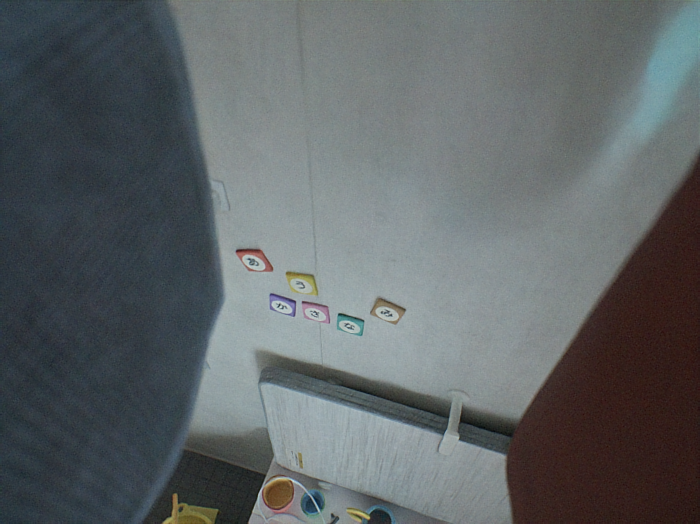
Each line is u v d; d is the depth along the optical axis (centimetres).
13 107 19.6
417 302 74.2
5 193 19.5
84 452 26.9
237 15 47.3
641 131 44.8
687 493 21.7
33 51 20.5
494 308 69.9
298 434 112.8
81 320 24.6
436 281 69.0
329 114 52.7
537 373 79.4
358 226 64.9
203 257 37.7
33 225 20.9
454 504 116.5
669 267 26.4
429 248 64.2
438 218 59.7
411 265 67.9
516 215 56.0
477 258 63.1
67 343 24.0
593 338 34.0
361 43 45.8
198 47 51.2
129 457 31.1
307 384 96.9
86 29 22.4
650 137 45.0
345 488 131.1
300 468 129.8
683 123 43.3
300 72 49.9
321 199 63.0
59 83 21.1
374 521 129.4
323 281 77.1
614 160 47.6
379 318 79.1
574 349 37.6
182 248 32.9
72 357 24.5
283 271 78.1
